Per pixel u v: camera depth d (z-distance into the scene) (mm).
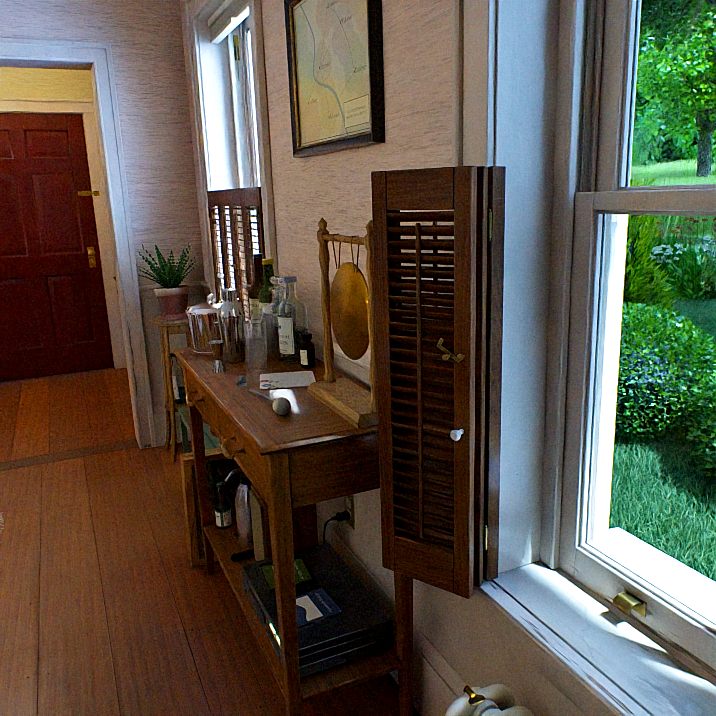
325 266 1608
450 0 1230
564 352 1273
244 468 1598
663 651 1131
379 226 1221
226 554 2160
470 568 1269
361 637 1632
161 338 3459
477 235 1156
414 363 1284
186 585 2349
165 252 3509
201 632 2091
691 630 1098
